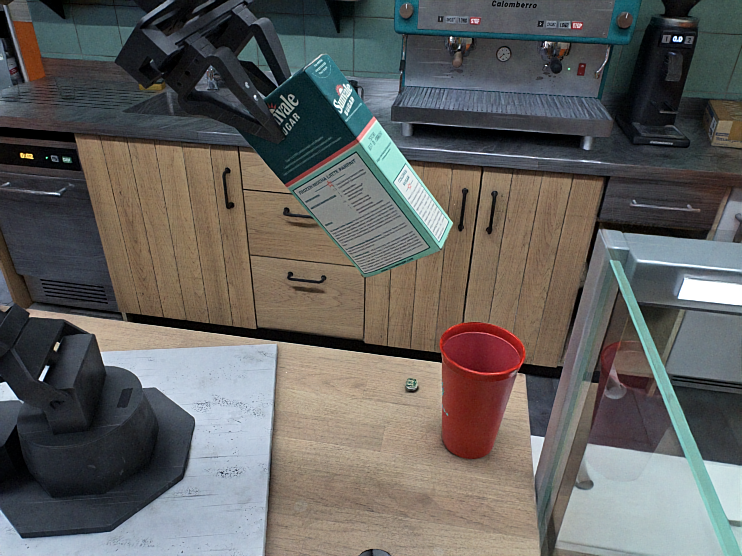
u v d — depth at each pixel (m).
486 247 1.895
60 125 1.918
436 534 0.582
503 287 1.961
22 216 2.235
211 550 0.547
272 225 1.998
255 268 2.106
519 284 1.944
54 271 2.353
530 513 0.606
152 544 0.551
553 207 1.782
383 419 0.720
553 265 1.890
